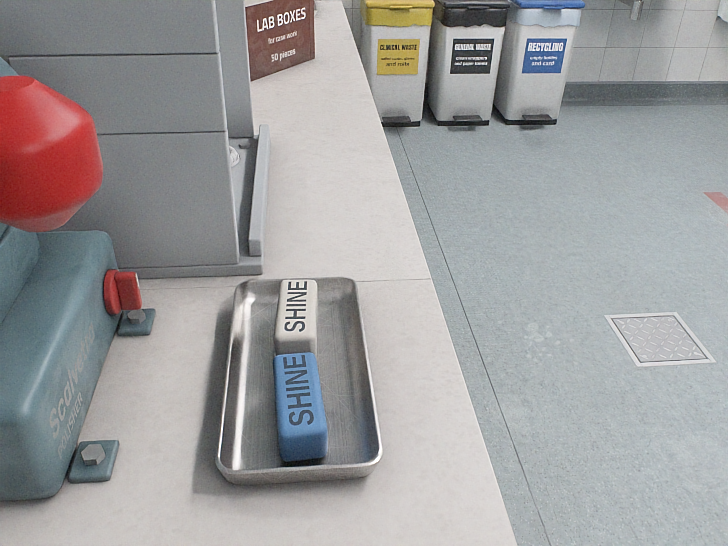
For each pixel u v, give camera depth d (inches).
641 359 73.41
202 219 21.63
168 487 15.48
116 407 17.61
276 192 28.42
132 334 20.05
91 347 17.57
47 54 18.33
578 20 122.41
